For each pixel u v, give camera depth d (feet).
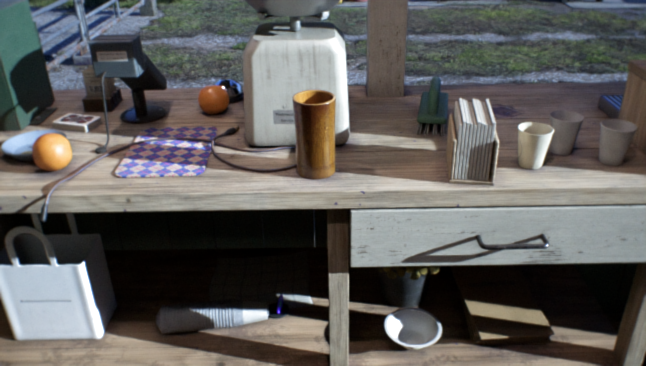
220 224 5.582
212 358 4.289
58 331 4.438
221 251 5.513
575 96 4.753
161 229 5.605
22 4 4.257
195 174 3.564
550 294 4.897
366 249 3.562
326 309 4.760
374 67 4.686
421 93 4.859
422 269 4.443
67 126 4.206
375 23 4.524
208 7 22.945
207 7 22.886
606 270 5.890
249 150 3.853
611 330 4.503
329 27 3.934
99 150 3.860
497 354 4.292
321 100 3.502
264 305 4.544
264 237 5.657
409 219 3.465
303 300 4.857
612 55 16.331
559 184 3.415
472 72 15.088
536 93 4.828
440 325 4.339
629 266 5.866
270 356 4.301
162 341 4.452
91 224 5.571
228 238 5.657
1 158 3.810
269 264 5.314
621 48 16.982
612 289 6.004
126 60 3.859
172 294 4.953
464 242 3.546
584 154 3.775
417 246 3.556
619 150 3.547
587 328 4.526
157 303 4.850
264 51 3.627
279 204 3.415
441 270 5.212
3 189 3.430
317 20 20.742
